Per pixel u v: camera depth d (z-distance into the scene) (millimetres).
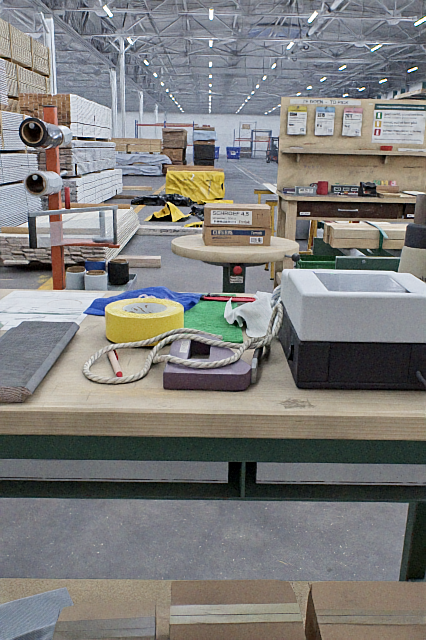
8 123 8229
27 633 1276
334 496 898
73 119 9966
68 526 1982
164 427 772
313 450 835
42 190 2600
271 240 2874
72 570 1778
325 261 4533
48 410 764
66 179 10175
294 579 1763
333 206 4315
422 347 825
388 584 1271
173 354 892
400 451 837
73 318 1155
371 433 779
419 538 1488
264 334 1071
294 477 908
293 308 882
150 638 1167
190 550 1879
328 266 4543
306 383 839
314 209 4319
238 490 908
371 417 772
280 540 1938
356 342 831
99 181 12129
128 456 833
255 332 1086
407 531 1518
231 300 1287
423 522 1475
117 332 998
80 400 788
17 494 884
